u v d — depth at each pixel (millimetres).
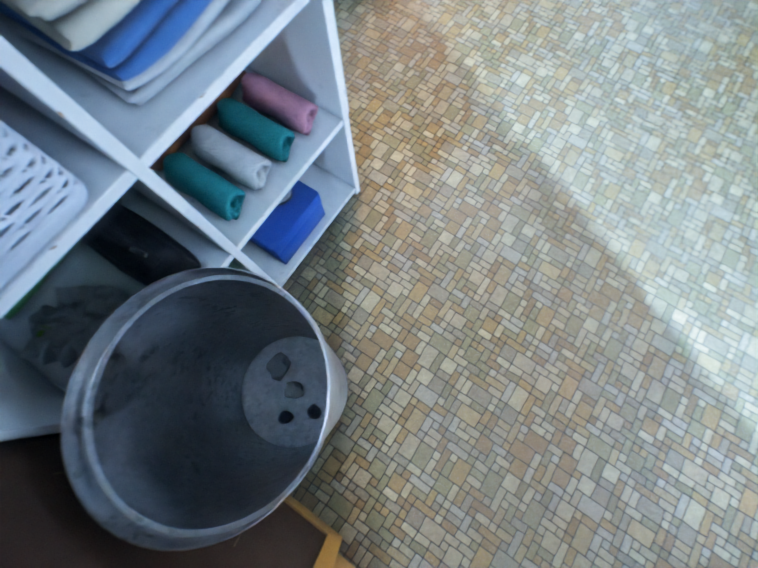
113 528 433
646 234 1056
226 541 594
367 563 836
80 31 350
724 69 1221
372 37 1289
